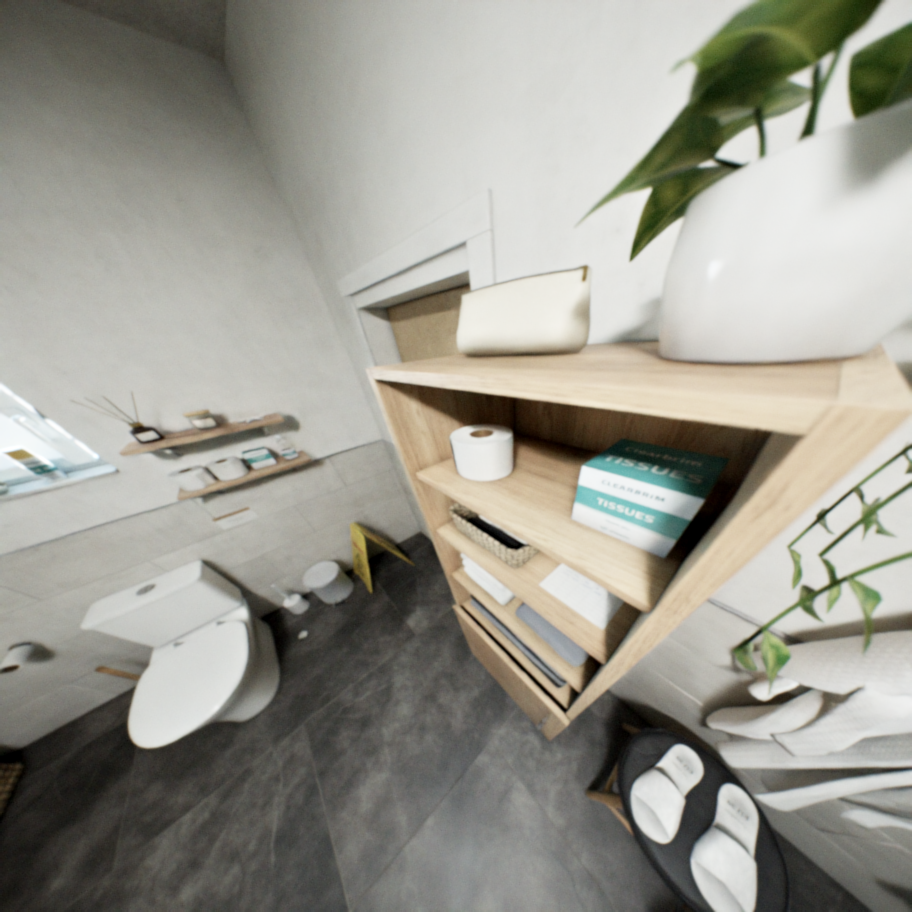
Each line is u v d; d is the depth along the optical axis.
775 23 0.098
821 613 0.431
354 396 1.438
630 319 0.403
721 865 0.592
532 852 0.845
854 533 0.352
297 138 0.724
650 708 1.011
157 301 0.889
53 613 1.062
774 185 0.124
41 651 1.092
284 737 1.149
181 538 1.221
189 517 1.204
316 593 1.635
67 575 1.038
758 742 0.572
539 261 0.451
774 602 0.476
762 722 0.503
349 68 0.509
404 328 1.035
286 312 1.108
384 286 0.800
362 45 0.469
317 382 1.296
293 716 1.212
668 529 0.266
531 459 0.535
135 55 0.692
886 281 0.125
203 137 0.807
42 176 0.687
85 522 1.013
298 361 1.210
